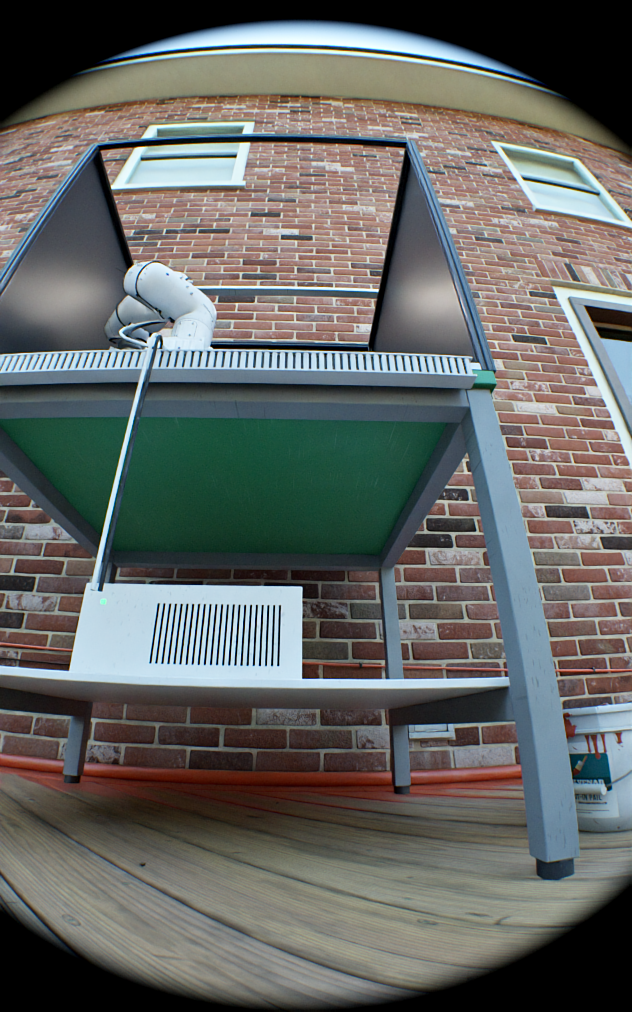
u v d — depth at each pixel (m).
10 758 1.234
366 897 0.407
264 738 1.335
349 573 1.589
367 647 1.472
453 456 0.817
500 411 1.971
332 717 1.368
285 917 0.356
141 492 1.041
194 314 0.838
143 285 0.806
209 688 0.550
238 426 0.809
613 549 1.667
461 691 0.592
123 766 1.255
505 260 2.539
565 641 1.493
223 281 2.333
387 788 1.201
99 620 0.718
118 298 1.462
